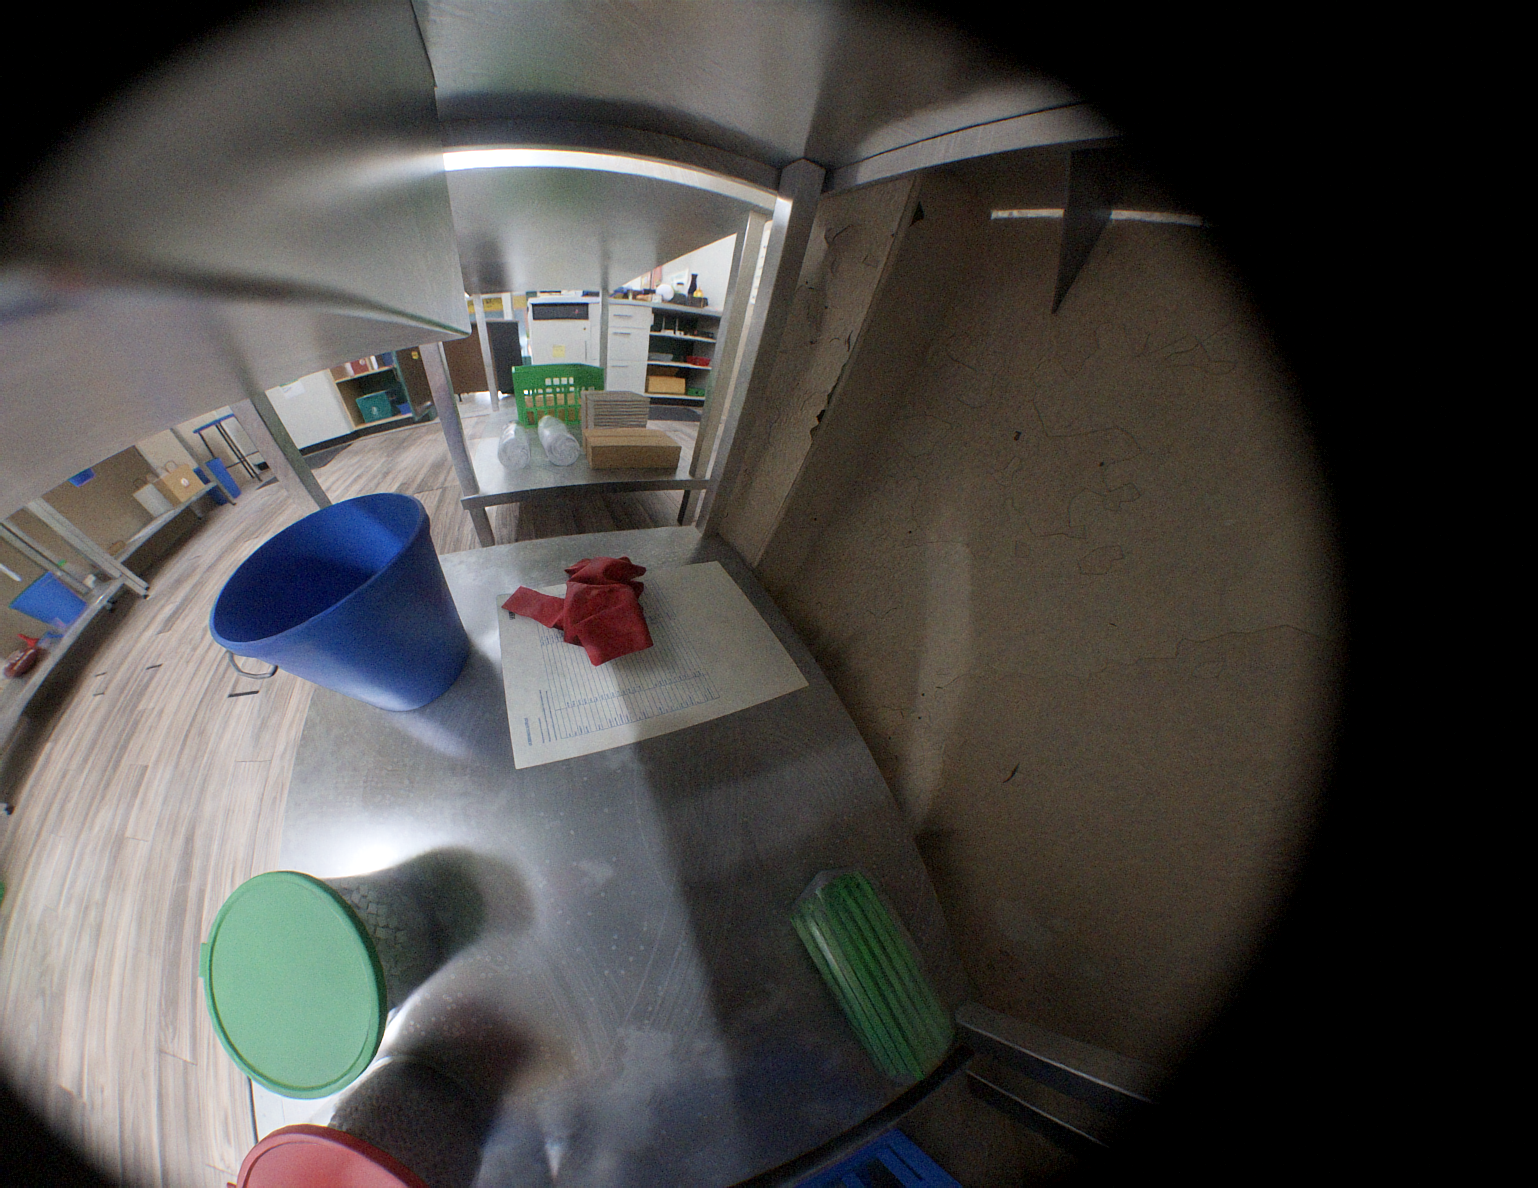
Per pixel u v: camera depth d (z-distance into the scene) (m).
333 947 0.109
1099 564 0.108
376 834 0.248
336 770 0.287
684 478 0.712
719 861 0.243
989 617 0.228
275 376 0.122
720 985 0.165
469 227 0.294
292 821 0.240
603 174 0.172
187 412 0.096
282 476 0.293
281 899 0.121
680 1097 0.097
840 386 0.251
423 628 0.267
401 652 0.252
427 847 0.246
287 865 0.208
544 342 1.692
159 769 0.353
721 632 0.427
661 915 0.213
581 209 0.266
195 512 1.226
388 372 1.881
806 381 0.290
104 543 0.677
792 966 0.168
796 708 0.348
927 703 0.323
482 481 0.698
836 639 0.499
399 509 0.292
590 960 0.187
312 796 0.263
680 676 0.380
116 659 0.529
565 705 0.355
